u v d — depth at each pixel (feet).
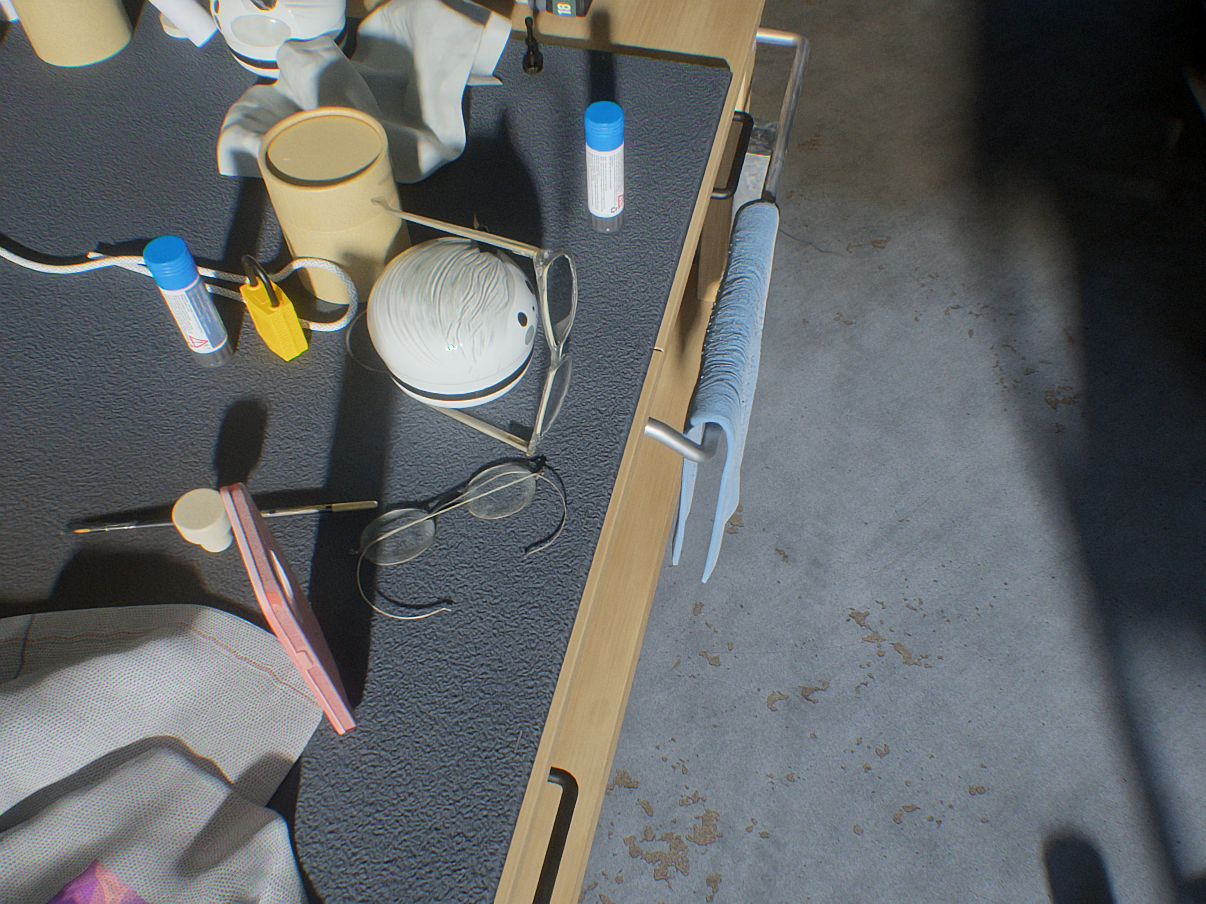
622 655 4.172
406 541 2.064
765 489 5.452
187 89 2.836
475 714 1.870
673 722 4.774
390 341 2.077
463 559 2.041
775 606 5.087
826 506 5.393
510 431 2.207
